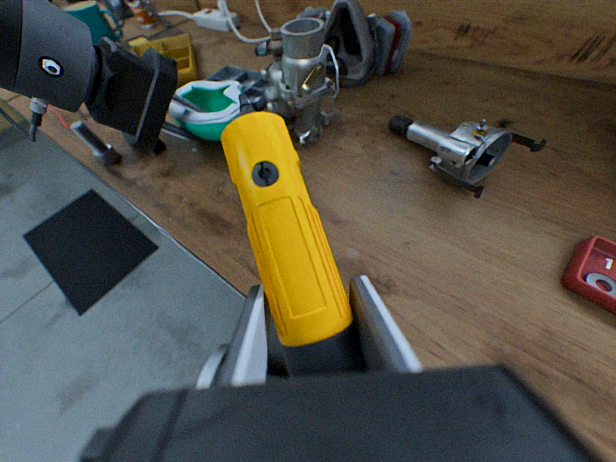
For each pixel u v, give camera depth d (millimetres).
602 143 310
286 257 100
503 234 252
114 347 1064
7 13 169
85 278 1269
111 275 1265
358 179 313
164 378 979
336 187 309
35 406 965
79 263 1325
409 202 285
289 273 99
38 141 2068
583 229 247
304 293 97
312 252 101
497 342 198
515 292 219
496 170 301
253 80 481
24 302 1227
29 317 1179
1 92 569
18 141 2093
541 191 277
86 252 1363
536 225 254
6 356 1085
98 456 51
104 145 362
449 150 242
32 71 189
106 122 255
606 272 218
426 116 374
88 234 1435
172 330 1082
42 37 184
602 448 160
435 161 279
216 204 311
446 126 356
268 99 345
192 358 1011
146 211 315
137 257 1313
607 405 171
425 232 261
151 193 333
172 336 1068
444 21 435
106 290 1219
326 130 377
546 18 364
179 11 810
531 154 310
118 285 1232
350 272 243
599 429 165
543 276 224
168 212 311
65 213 1551
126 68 238
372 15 374
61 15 196
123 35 658
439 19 437
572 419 169
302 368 95
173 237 289
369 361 90
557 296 214
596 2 329
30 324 1159
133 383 979
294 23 272
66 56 197
